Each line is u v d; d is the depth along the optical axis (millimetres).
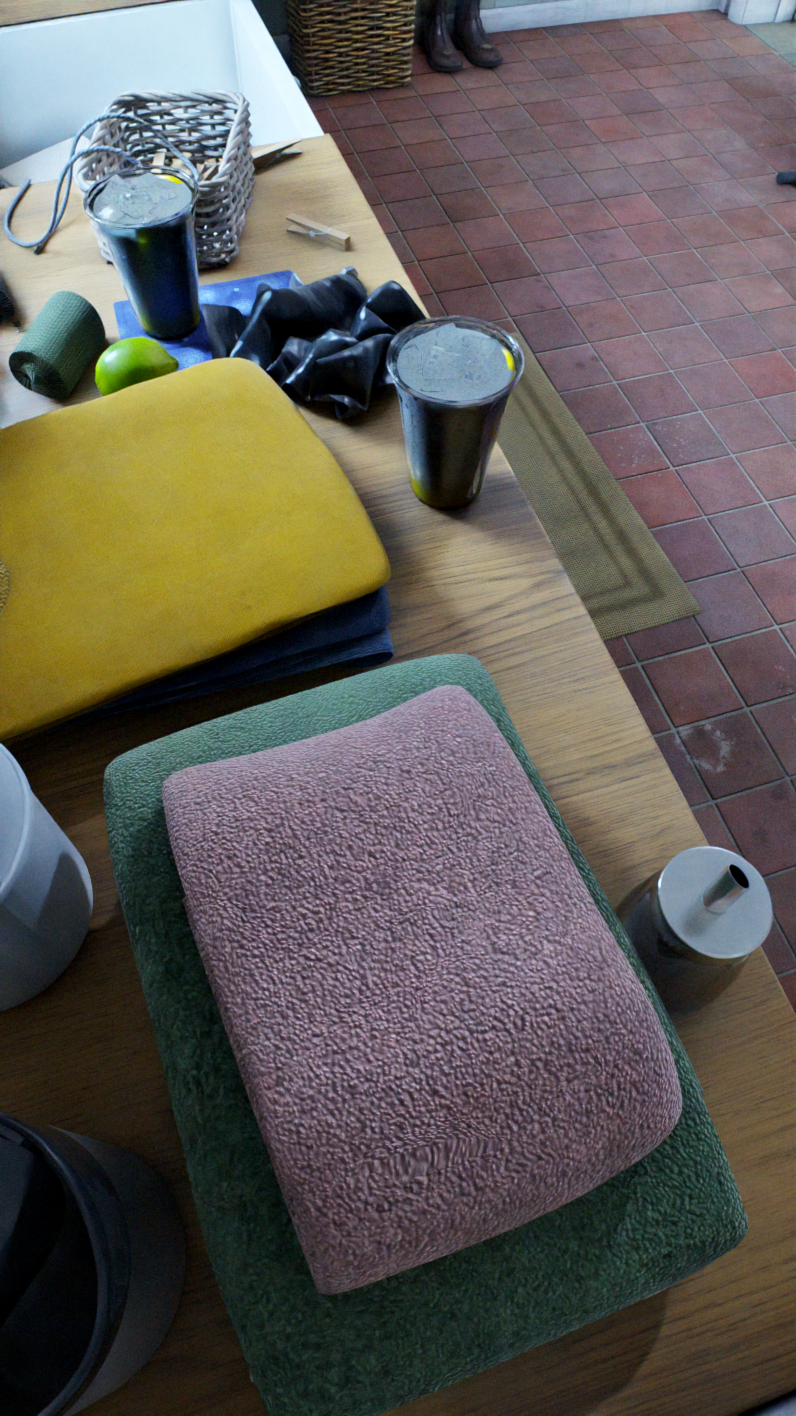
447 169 2669
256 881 365
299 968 347
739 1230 364
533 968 343
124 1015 503
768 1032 499
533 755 591
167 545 609
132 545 610
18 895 429
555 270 2394
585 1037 331
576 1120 326
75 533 618
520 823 384
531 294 2336
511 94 2936
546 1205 326
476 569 674
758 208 2572
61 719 544
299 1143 312
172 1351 419
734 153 2740
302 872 367
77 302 783
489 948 351
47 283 864
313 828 376
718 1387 411
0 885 408
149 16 1313
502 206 2560
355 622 588
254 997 342
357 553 597
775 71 3054
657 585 1813
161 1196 424
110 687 545
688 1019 503
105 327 827
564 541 1875
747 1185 458
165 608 574
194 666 564
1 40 1279
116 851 423
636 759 590
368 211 929
